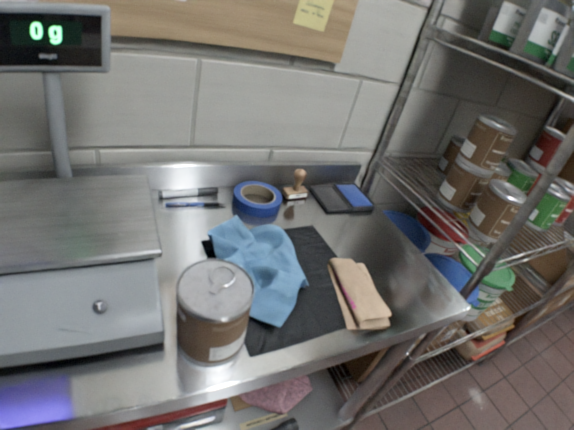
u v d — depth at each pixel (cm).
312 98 79.1
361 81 81.7
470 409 139.5
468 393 146.4
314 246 71.2
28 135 58.4
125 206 51.8
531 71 103.9
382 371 83.9
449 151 95.0
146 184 57.6
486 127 71.0
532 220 85.5
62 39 42.3
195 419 85.6
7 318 36.3
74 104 58.9
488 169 74.8
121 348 42.5
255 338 50.4
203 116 71.5
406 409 134.9
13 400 34.3
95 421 36.8
